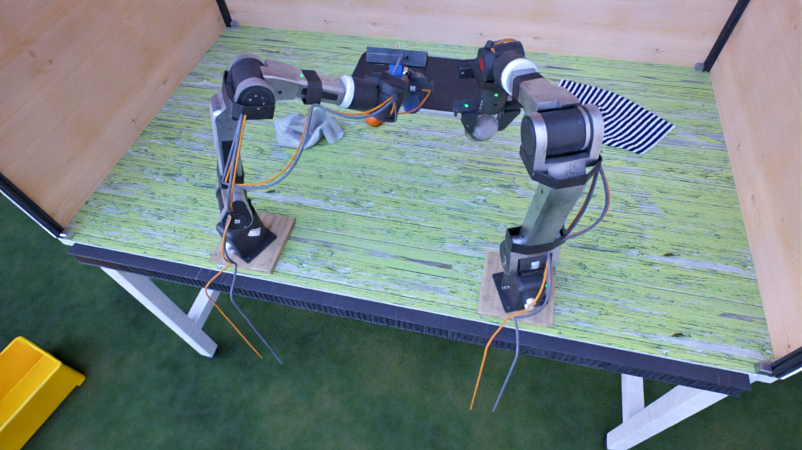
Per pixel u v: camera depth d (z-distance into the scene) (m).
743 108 1.101
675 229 1.018
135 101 1.256
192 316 1.622
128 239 1.077
